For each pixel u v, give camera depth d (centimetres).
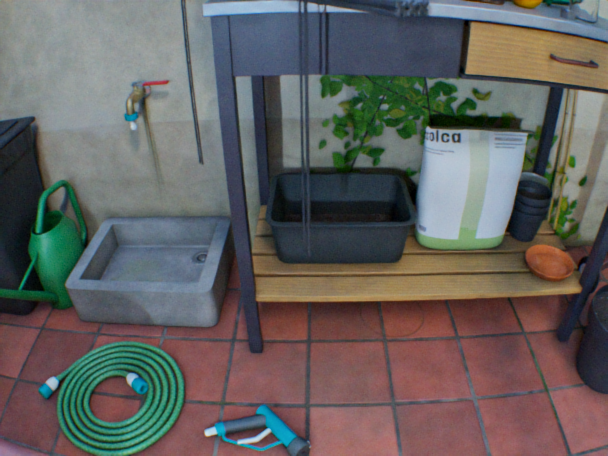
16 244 112.3
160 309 116.0
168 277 130.9
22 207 115.0
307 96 59.7
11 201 109.0
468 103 121.4
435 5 66.0
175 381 103.3
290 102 121.7
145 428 91.5
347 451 90.2
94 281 115.0
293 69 74.0
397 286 105.4
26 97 116.8
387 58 73.0
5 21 101.9
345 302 128.8
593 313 94.1
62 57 111.0
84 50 110.5
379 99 120.7
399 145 129.2
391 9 49.9
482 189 106.0
